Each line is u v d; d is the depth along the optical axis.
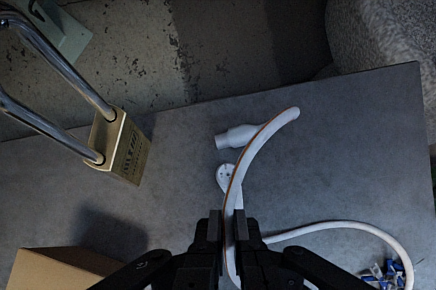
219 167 0.220
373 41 0.477
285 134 0.227
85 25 0.960
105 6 0.957
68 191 0.221
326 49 1.029
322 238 0.241
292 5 0.999
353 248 0.245
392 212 0.243
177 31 0.984
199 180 0.227
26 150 0.214
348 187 0.237
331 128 0.229
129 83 0.996
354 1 0.480
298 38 1.016
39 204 0.220
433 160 1.117
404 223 0.245
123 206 0.225
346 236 0.243
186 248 0.234
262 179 0.230
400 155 0.236
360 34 0.500
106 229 0.227
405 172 0.238
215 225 0.124
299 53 1.024
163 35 0.982
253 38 1.005
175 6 0.972
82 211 0.224
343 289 0.087
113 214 0.226
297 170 0.232
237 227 0.123
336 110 0.227
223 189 0.226
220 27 0.992
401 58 0.451
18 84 0.971
